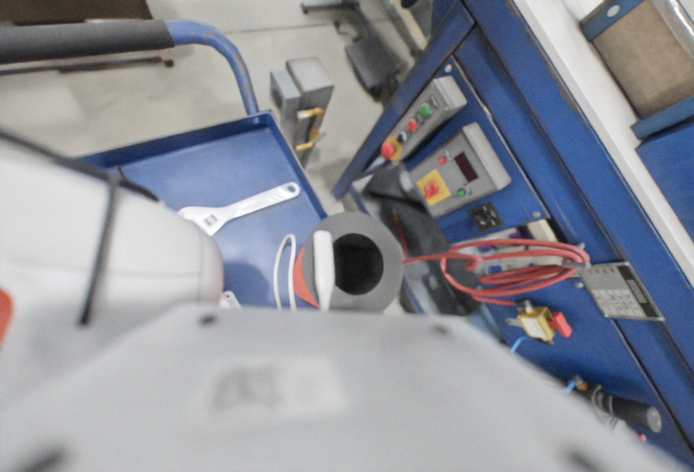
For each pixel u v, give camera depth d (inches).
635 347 16.36
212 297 4.92
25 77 35.02
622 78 14.48
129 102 38.98
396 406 2.00
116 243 3.57
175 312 3.45
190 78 43.38
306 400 1.97
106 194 3.68
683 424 16.04
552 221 35.99
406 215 39.74
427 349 3.00
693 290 12.92
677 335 14.20
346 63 57.21
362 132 53.91
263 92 47.77
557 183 15.91
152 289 3.87
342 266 11.19
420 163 22.16
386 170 40.55
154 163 14.28
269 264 15.15
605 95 13.83
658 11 12.56
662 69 13.23
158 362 2.31
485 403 2.13
